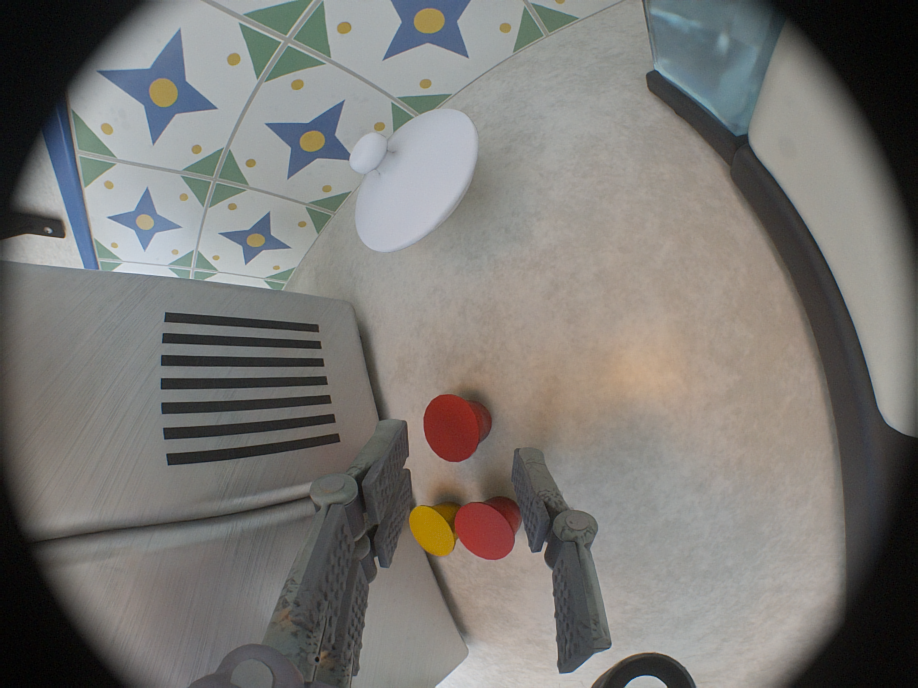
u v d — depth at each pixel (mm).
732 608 56
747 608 50
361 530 74
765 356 73
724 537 74
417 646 123
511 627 139
